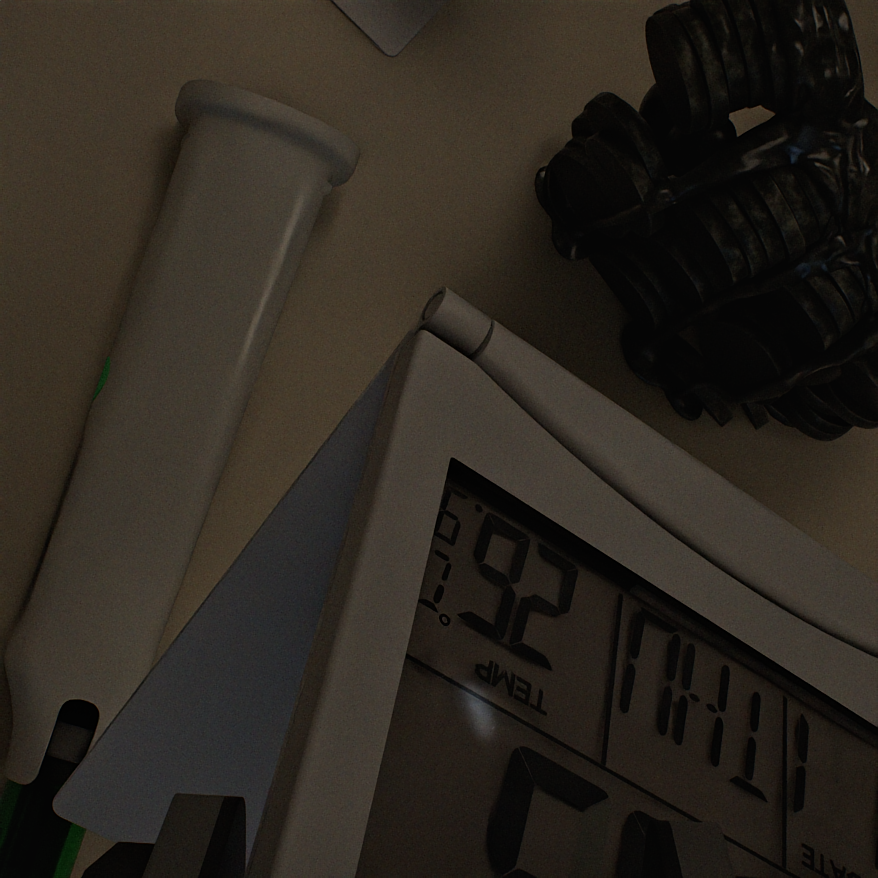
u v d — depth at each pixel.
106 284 0.315
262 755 0.205
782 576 0.192
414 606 0.152
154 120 0.323
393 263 0.341
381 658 0.145
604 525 0.178
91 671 0.285
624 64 0.371
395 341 0.339
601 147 0.305
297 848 0.128
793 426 0.377
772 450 0.376
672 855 0.136
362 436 0.185
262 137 0.305
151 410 0.293
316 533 0.190
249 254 0.301
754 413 0.365
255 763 0.206
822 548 0.200
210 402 0.297
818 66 0.274
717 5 0.282
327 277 0.335
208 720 0.202
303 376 0.330
